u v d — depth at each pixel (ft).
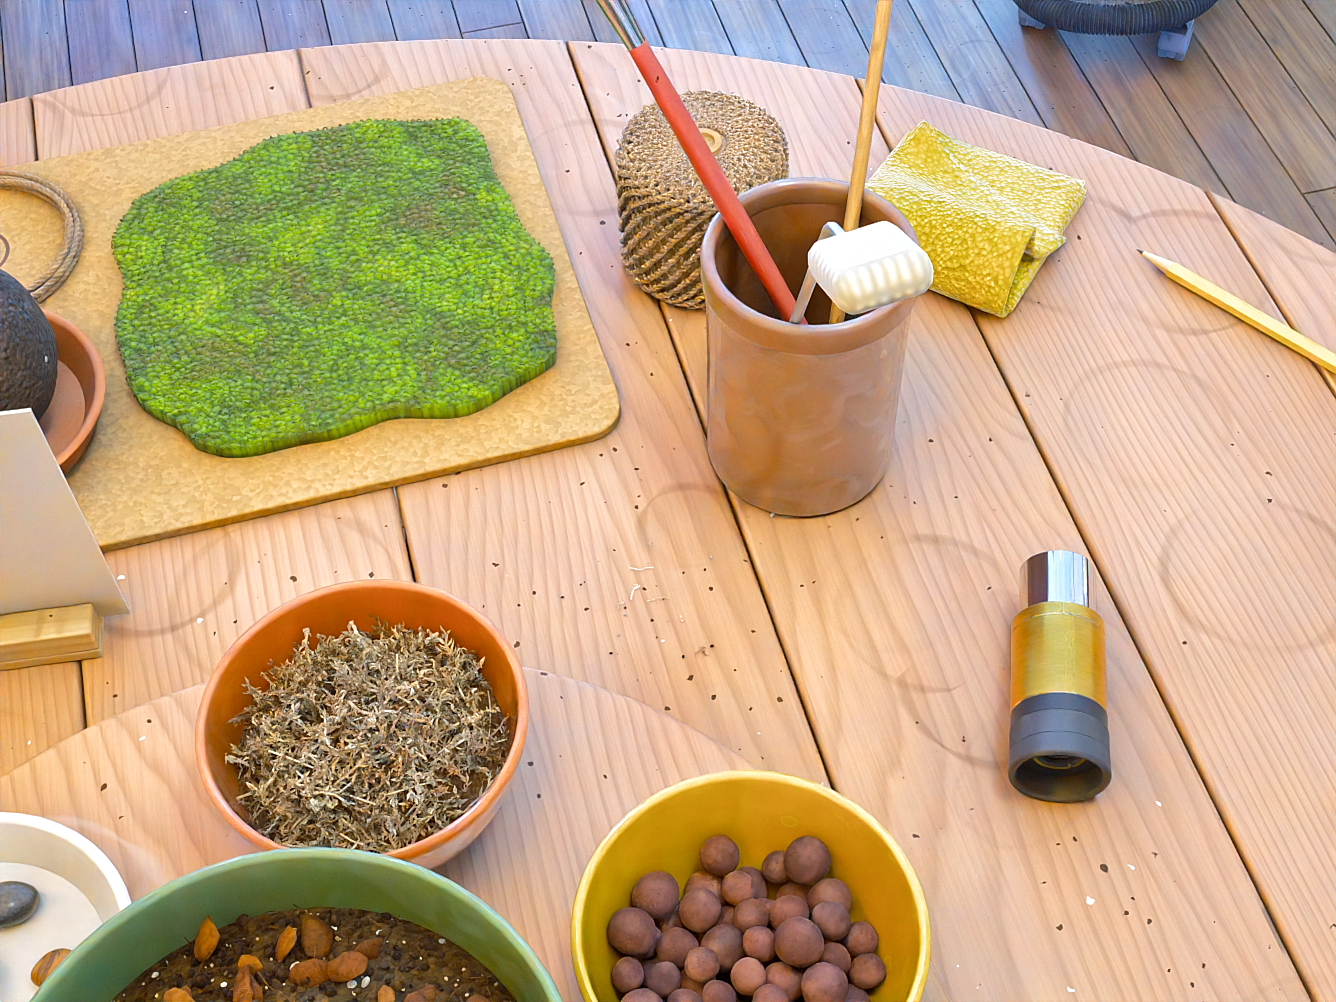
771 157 2.850
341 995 1.900
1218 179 7.416
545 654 2.597
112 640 2.620
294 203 3.085
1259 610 2.628
